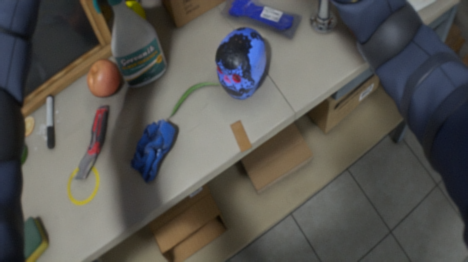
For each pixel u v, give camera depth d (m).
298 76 0.788
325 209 1.575
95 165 0.730
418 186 1.576
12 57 0.323
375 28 0.398
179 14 0.858
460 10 1.717
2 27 0.312
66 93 0.829
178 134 0.747
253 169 1.404
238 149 0.720
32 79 0.797
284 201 1.381
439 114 0.303
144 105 0.788
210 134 0.741
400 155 1.656
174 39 0.870
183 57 0.840
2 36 0.311
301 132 1.508
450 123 0.292
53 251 0.647
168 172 0.710
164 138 0.699
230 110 0.762
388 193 1.578
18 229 0.276
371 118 1.510
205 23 0.885
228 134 0.737
